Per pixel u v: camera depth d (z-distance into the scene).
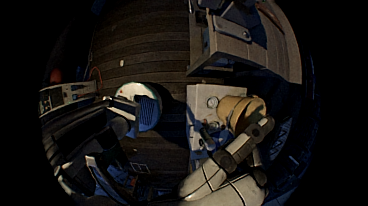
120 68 0.846
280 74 0.168
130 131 0.504
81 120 0.234
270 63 0.155
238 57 0.158
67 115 0.122
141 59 0.844
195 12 0.464
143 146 1.263
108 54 0.748
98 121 0.380
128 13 0.551
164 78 0.946
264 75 0.330
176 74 0.940
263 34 0.119
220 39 0.138
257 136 0.057
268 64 0.156
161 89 0.987
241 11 0.063
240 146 0.062
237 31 0.117
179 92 1.014
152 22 0.677
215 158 0.068
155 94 0.778
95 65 0.760
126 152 1.312
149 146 1.267
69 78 0.563
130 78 0.906
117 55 0.779
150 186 1.926
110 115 0.456
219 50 0.148
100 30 0.555
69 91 0.386
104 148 0.269
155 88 0.898
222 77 0.880
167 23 0.702
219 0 0.056
